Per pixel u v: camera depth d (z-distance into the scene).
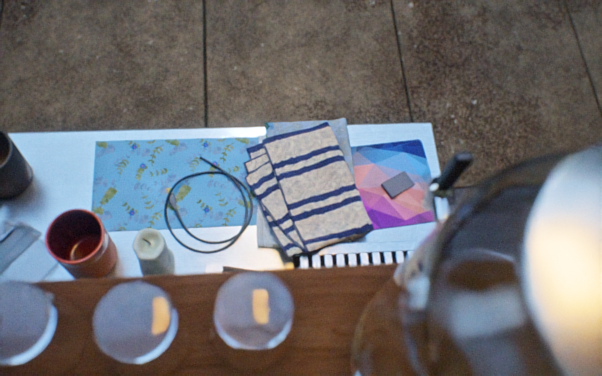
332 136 1.021
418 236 0.989
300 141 1.012
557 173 0.270
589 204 0.260
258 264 0.946
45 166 0.980
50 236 0.840
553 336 0.239
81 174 0.980
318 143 1.008
